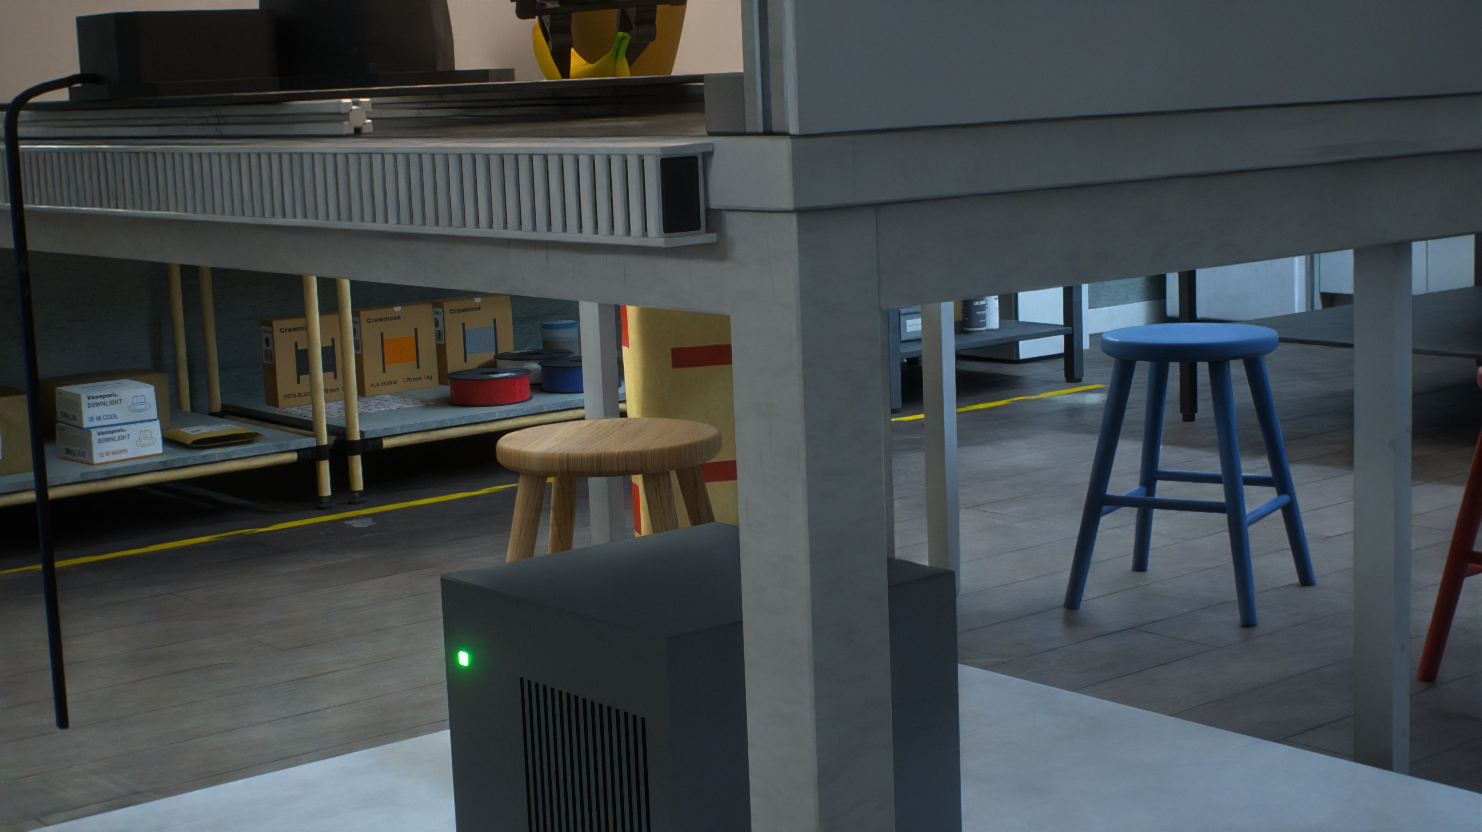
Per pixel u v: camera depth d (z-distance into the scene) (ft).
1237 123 3.768
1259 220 3.878
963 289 3.452
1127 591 12.831
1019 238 3.517
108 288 17.703
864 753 3.412
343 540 15.159
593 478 11.350
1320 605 12.324
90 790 9.913
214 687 11.552
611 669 5.170
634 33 6.431
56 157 4.934
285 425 18.736
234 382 18.454
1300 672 11.019
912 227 3.374
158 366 18.026
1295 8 3.805
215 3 7.130
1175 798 6.840
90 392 15.343
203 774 10.085
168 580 14.130
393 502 16.461
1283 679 10.916
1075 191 3.586
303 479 17.576
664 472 9.391
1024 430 18.516
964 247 3.445
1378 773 6.992
